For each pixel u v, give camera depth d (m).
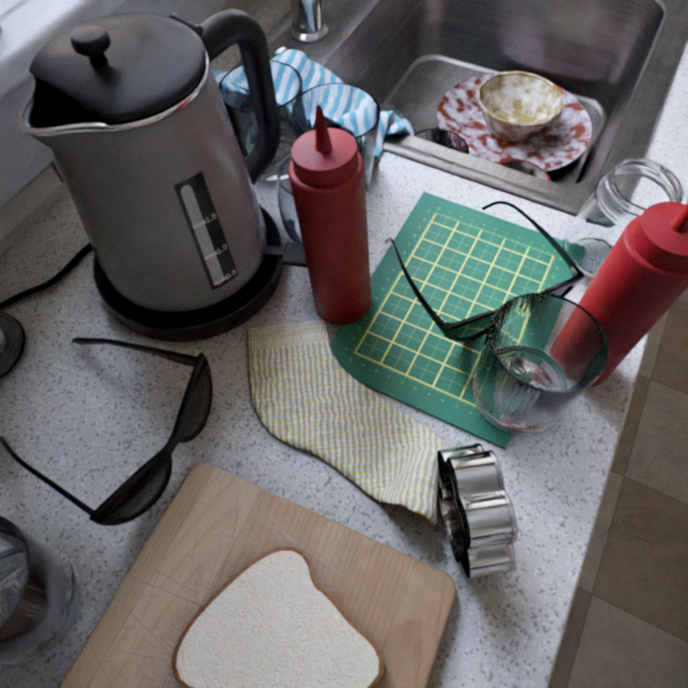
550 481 0.456
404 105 0.958
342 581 0.403
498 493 0.376
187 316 0.509
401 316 0.535
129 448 0.473
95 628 0.389
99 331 0.531
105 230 0.433
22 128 0.357
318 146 0.390
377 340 0.521
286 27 0.776
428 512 0.406
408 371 0.505
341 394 0.491
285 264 0.522
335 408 0.485
